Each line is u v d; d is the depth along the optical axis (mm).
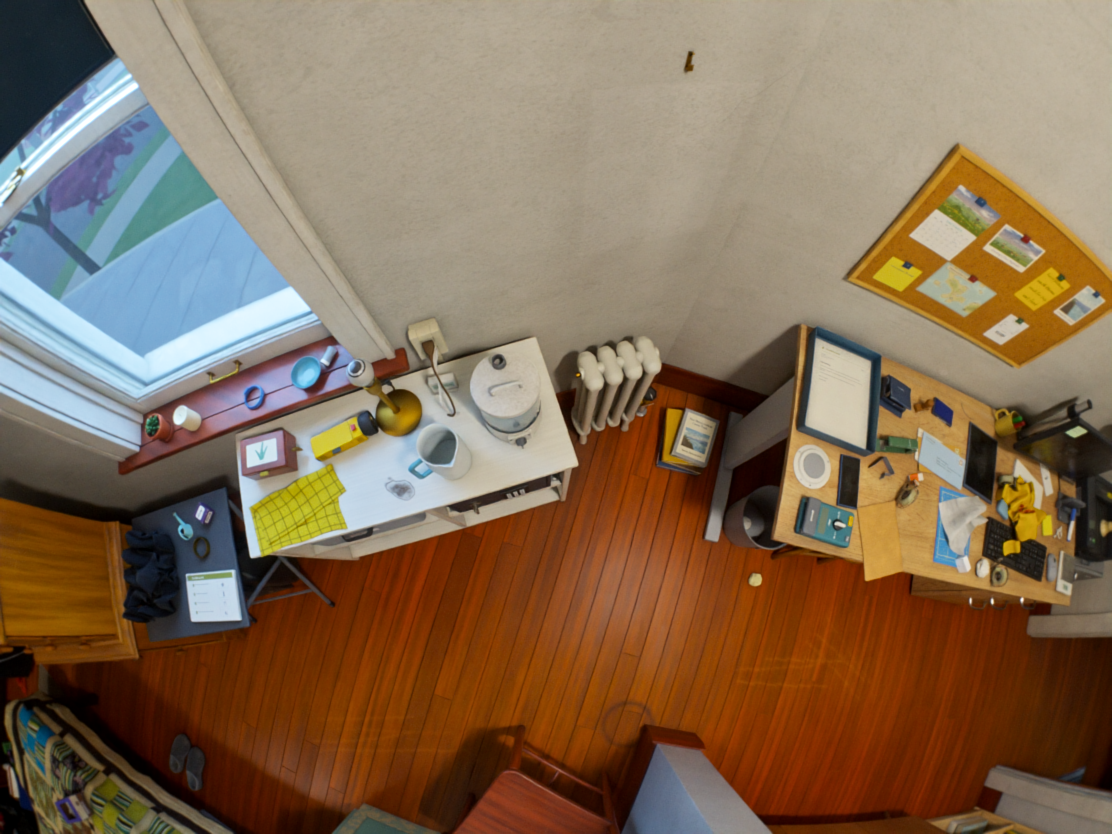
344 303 870
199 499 1193
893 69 502
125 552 1009
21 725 854
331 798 1465
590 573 1790
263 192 546
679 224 995
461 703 1630
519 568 1795
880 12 417
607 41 509
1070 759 1212
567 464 1155
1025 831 809
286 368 1125
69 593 829
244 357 1082
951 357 1124
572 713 1622
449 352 1253
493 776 1535
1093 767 1102
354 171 604
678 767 1219
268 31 341
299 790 1464
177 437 1068
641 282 1207
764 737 1564
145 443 1061
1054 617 1411
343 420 1188
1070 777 1147
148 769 1390
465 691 1646
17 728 836
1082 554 1092
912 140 611
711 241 1098
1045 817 751
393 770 1528
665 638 1710
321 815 1431
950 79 451
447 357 1276
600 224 925
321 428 1181
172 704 1536
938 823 1232
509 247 914
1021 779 1080
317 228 681
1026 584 1012
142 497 1390
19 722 859
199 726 1517
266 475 1073
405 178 656
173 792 1368
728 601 1749
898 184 721
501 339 1279
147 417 1085
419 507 1122
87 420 838
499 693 1646
